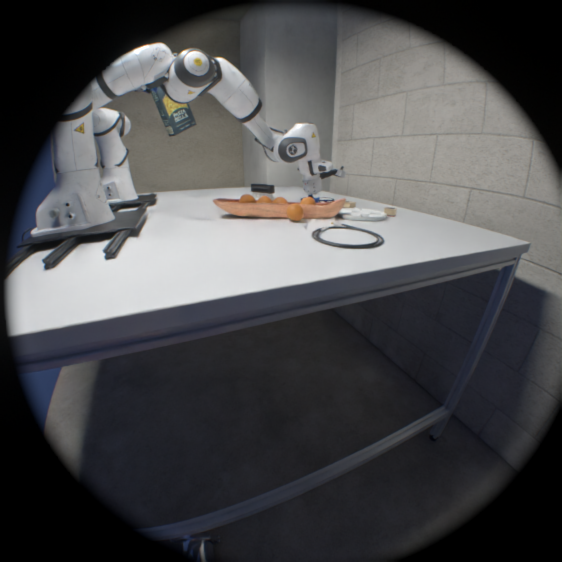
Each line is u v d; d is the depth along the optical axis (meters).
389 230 0.671
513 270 0.667
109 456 0.929
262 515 0.791
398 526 0.744
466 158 0.897
